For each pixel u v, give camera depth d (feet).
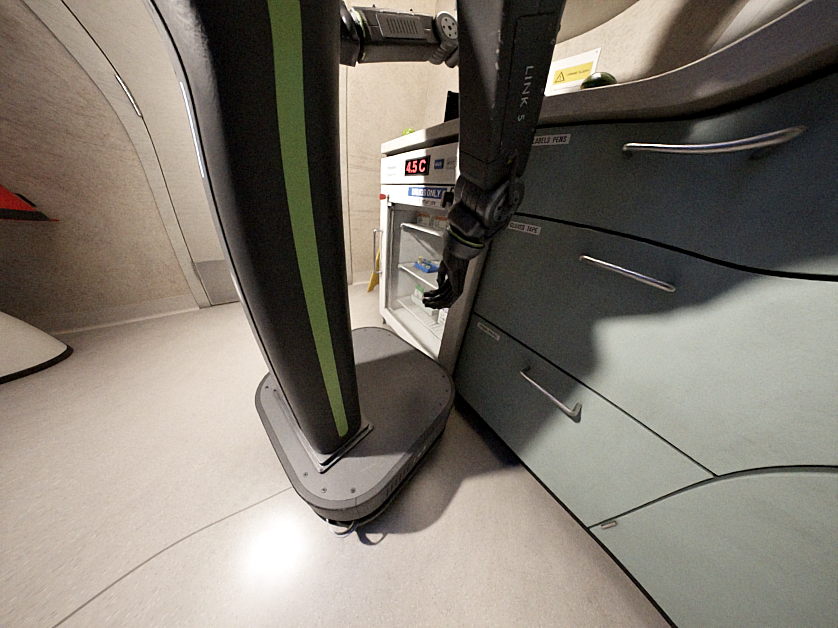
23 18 1.613
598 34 1.625
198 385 2.132
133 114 1.954
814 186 0.432
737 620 0.692
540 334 1.292
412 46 0.953
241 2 0.259
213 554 1.027
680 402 0.728
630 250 0.820
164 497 1.205
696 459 0.683
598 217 0.898
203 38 0.261
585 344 1.069
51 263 2.108
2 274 2.004
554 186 1.030
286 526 1.254
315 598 0.955
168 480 1.298
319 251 0.595
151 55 1.856
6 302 2.091
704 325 0.636
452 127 1.410
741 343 0.552
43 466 1.259
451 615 0.951
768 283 0.491
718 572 0.687
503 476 1.758
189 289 3.273
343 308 0.769
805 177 0.436
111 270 2.455
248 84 0.317
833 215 0.426
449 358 2.071
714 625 0.740
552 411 1.309
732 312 0.561
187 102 0.408
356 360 1.872
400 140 1.992
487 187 0.646
